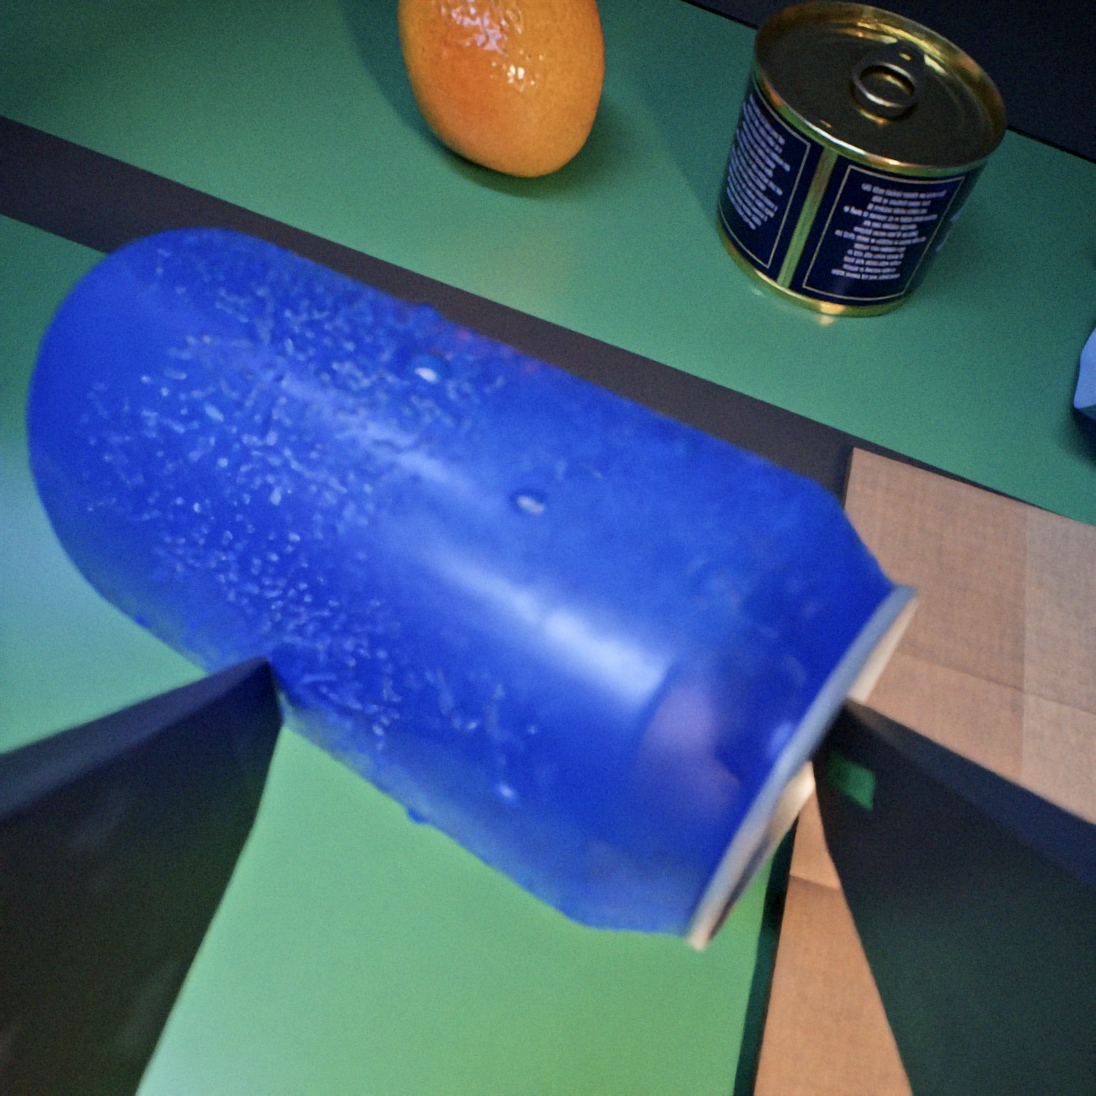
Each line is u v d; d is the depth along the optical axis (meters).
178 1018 0.148
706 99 0.290
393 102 0.259
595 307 0.239
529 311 0.233
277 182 0.236
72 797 0.059
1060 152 0.317
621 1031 0.161
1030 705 0.203
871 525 0.217
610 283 0.244
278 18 0.265
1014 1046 0.065
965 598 0.213
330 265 0.227
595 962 0.165
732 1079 0.161
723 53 0.303
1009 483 0.240
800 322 0.252
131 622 0.176
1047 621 0.215
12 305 0.203
